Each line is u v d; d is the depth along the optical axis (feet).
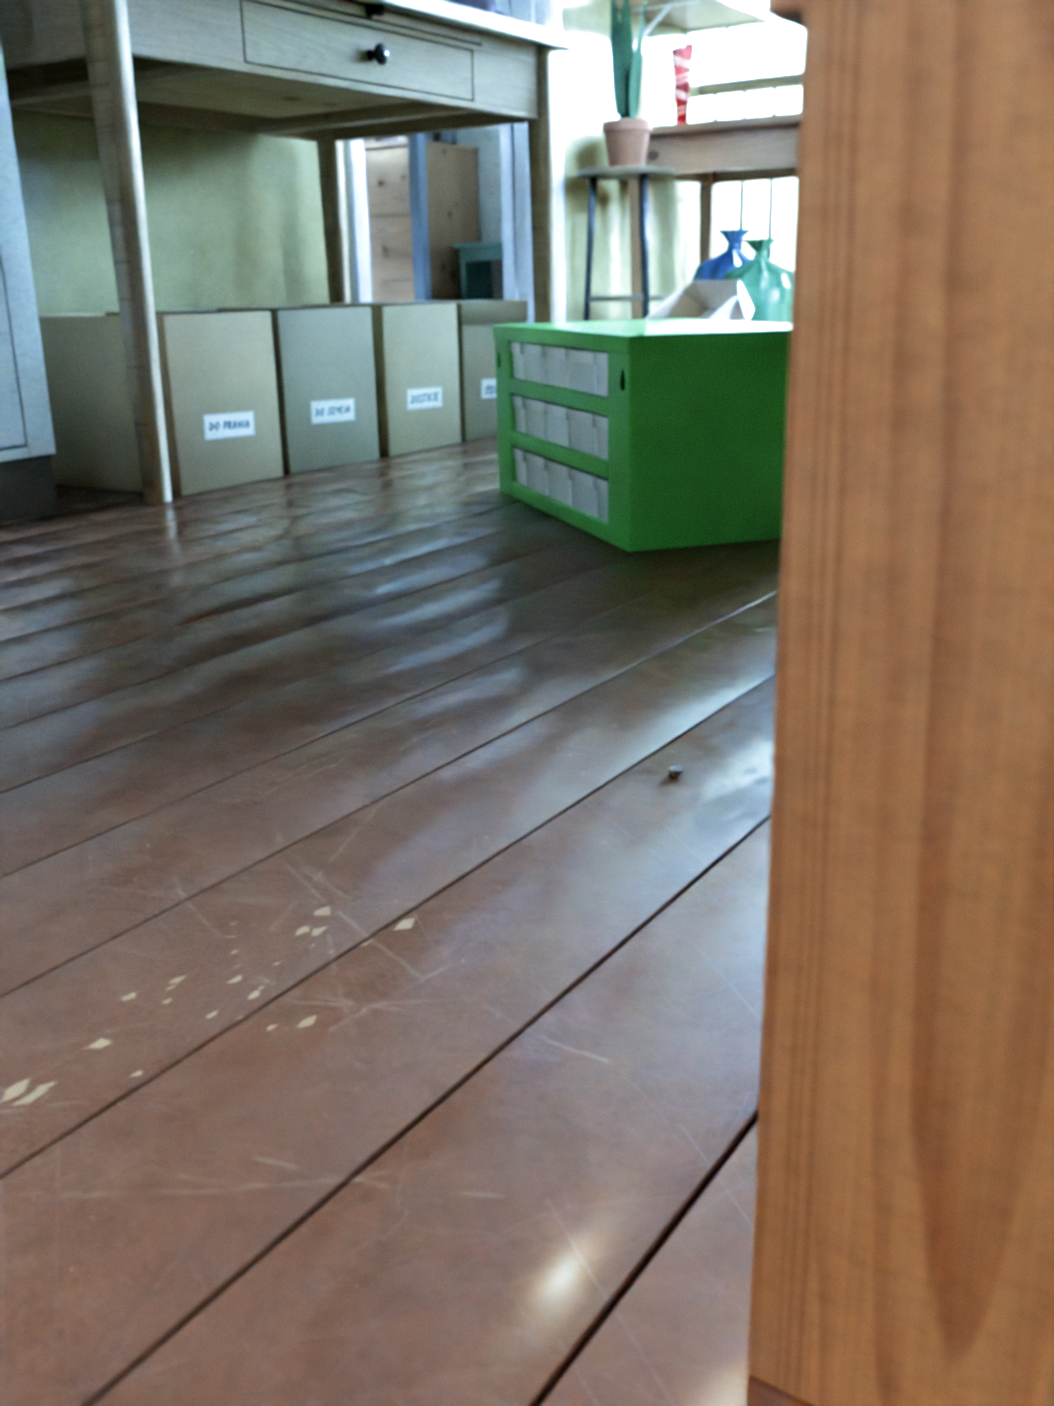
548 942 2.039
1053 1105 0.978
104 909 2.181
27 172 7.816
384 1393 1.217
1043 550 0.872
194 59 6.097
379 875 2.284
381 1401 1.208
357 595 4.347
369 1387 1.224
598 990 1.898
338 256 9.780
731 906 2.142
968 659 0.921
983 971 0.980
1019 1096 0.991
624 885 2.225
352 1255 1.391
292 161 9.623
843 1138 1.092
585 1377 1.230
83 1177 1.523
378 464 7.499
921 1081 1.035
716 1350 1.257
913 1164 1.061
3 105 5.531
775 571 4.560
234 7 6.249
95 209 8.257
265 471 7.001
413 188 15.612
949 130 0.834
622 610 4.071
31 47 5.950
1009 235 0.831
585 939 2.046
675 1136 1.572
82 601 4.350
